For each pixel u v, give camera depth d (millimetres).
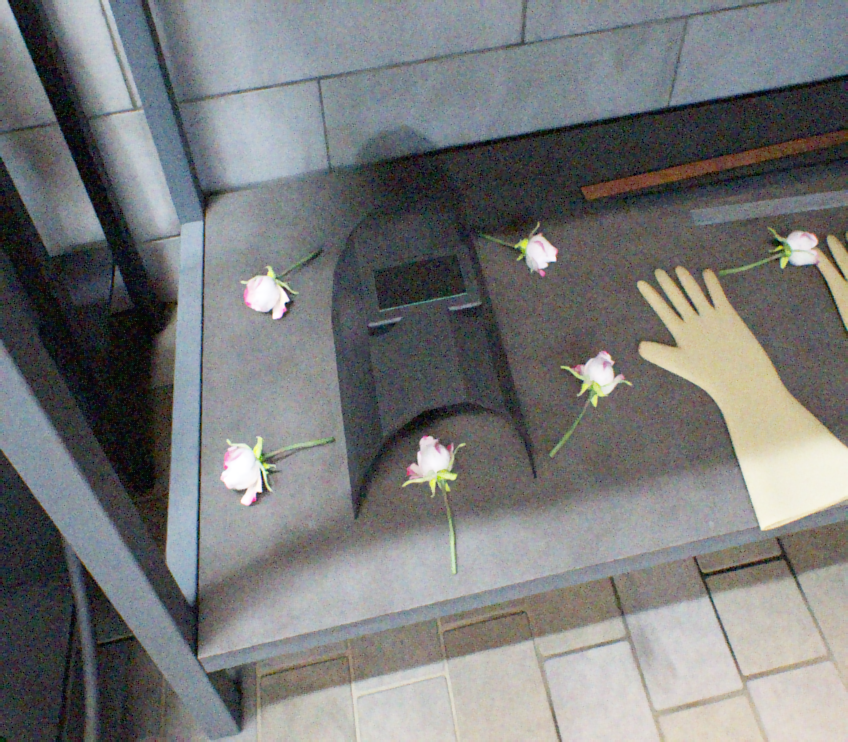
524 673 904
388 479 828
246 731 880
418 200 861
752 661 899
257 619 743
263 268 1027
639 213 1055
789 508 774
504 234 1043
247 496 819
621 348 918
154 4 951
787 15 1146
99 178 1030
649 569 971
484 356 756
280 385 909
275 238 1060
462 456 840
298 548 785
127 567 592
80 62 981
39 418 461
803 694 875
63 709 758
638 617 936
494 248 1028
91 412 946
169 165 1027
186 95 1041
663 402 869
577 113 1190
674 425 850
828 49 1203
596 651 914
